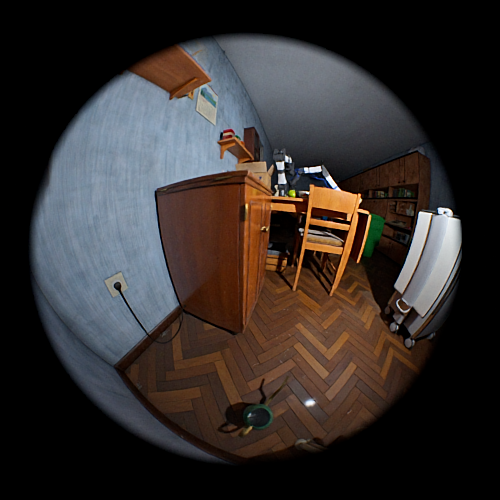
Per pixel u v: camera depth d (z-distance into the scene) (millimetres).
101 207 232
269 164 2911
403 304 348
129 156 267
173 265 551
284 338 565
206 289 516
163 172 452
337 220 1205
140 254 431
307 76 431
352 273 1161
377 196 1835
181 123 413
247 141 1179
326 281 1065
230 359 453
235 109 817
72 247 147
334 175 4304
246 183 323
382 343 331
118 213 304
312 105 943
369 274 1095
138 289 423
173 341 499
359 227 728
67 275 127
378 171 1551
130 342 332
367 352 334
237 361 445
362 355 333
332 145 1995
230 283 450
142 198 392
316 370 353
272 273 1241
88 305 189
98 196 210
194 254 465
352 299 775
